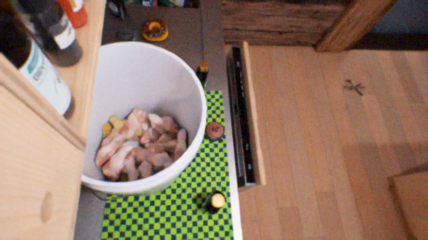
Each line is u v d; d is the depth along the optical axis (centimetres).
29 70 24.4
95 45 39.9
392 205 182.8
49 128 25.1
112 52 57.5
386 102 216.8
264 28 205.5
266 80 210.9
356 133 201.8
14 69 19.7
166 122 77.1
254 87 206.9
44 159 24.2
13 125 19.6
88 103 36.5
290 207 173.4
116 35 101.5
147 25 100.8
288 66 219.2
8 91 19.1
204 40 105.4
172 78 63.9
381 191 185.8
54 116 26.2
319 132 198.1
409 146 203.1
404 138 205.3
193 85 57.2
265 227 166.5
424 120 214.3
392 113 213.3
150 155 72.9
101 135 77.7
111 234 74.2
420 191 160.2
